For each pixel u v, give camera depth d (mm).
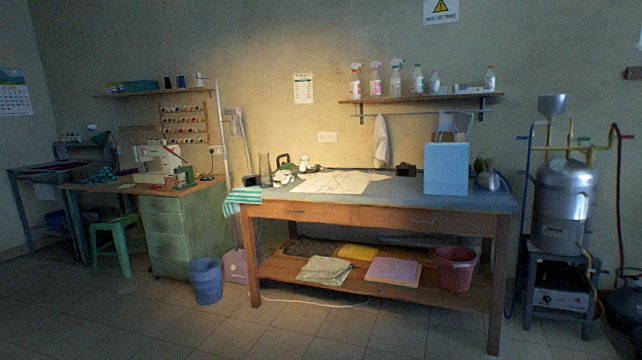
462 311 2056
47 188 2809
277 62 2452
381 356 1735
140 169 3224
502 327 1897
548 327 1876
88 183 2738
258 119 2623
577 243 1663
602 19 1741
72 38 3139
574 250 1702
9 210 3171
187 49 2707
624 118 1805
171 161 2526
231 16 2498
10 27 3129
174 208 2345
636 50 1722
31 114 3294
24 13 3226
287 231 2775
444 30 2014
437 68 2077
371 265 2027
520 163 2036
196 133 2876
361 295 2282
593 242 1995
